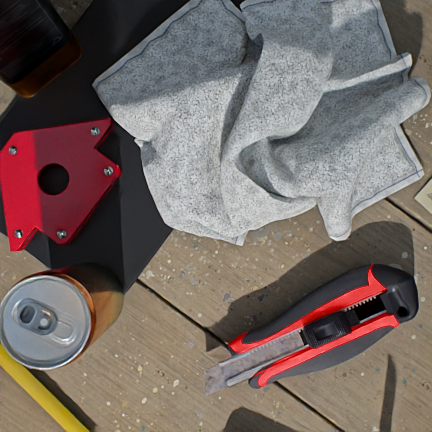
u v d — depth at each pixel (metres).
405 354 0.513
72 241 0.512
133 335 0.514
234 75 0.471
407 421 0.511
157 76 0.510
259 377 0.491
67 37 0.474
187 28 0.514
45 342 0.365
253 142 0.456
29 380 0.503
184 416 0.511
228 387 0.512
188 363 0.513
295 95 0.463
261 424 0.511
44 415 0.511
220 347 0.513
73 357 0.363
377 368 0.513
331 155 0.462
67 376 0.512
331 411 0.511
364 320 0.493
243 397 0.512
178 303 0.514
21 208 0.496
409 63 0.488
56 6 0.524
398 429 0.511
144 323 0.514
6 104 0.520
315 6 0.502
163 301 0.517
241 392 0.512
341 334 0.485
